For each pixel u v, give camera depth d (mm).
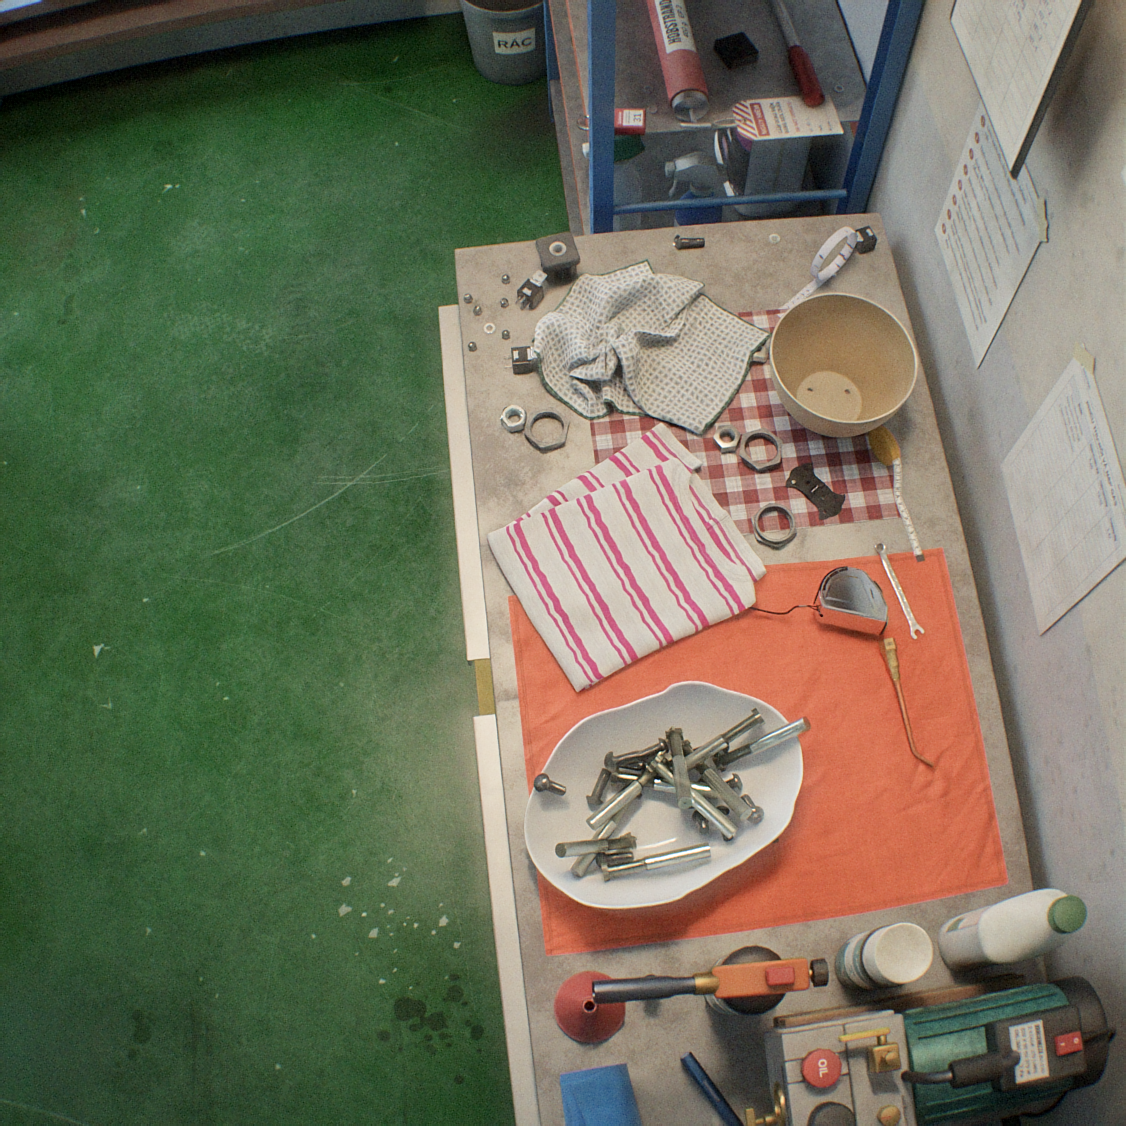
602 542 1502
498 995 2132
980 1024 1107
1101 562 1161
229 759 2286
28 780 2271
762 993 1089
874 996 1321
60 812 2249
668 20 1679
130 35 2602
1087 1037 1075
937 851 1375
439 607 2385
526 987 1333
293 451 2505
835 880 1367
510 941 1389
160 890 2198
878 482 1535
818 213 2073
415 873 2211
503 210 2703
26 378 2584
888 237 1740
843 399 1570
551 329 1573
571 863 1351
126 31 2586
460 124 2795
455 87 2838
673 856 1328
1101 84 996
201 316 2625
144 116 2841
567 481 1541
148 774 2276
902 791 1401
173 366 2582
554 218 2693
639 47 1730
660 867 1331
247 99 2846
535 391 1585
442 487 2471
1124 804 1150
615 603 1471
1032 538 1341
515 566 1487
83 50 2612
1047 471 1275
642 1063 1301
